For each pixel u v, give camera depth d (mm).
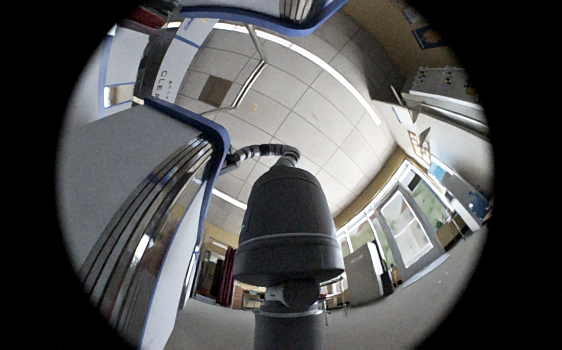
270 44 1243
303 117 2125
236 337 317
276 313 139
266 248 216
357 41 846
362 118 1958
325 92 1790
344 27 686
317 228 247
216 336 250
